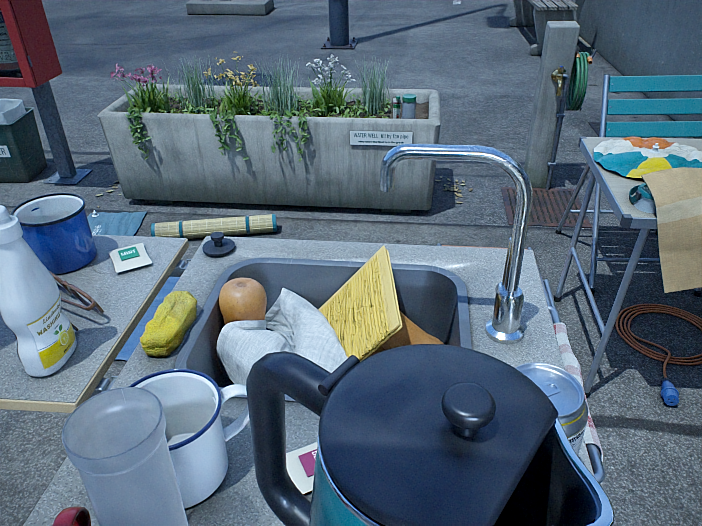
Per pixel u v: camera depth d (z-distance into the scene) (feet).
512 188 11.079
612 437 6.247
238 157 10.008
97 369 2.135
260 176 10.166
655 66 14.824
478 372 1.027
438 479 0.848
